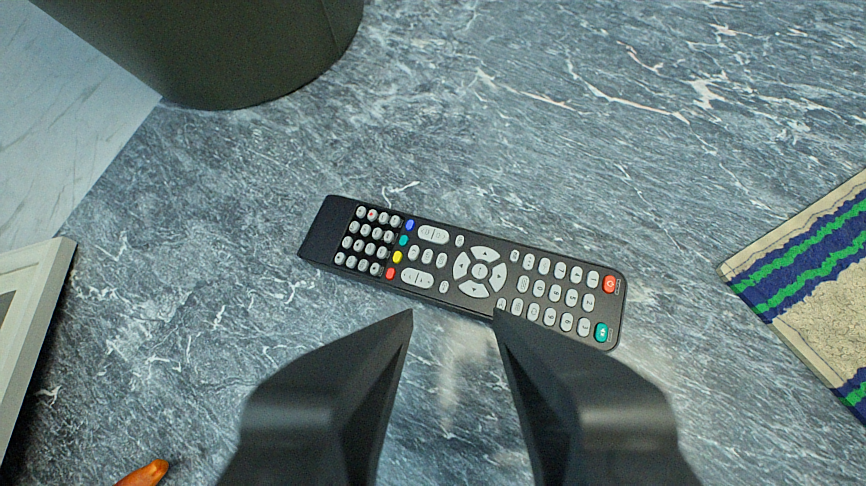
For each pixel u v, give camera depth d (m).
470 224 0.220
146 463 0.184
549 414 0.102
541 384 0.086
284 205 0.238
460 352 0.191
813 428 0.163
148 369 0.204
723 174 0.217
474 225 0.219
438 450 0.174
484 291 0.180
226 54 0.226
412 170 0.240
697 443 0.165
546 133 0.241
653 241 0.204
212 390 0.196
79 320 0.220
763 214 0.204
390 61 0.282
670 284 0.194
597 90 0.251
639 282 0.196
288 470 0.062
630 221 0.211
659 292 0.193
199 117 0.278
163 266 0.229
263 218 0.236
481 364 0.187
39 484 0.185
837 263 0.186
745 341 0.180
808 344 0.173
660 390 0.068
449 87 0.265
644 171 0.222
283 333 0.204
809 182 0.209
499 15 0.291
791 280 0.185
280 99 0.277
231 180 0.251
